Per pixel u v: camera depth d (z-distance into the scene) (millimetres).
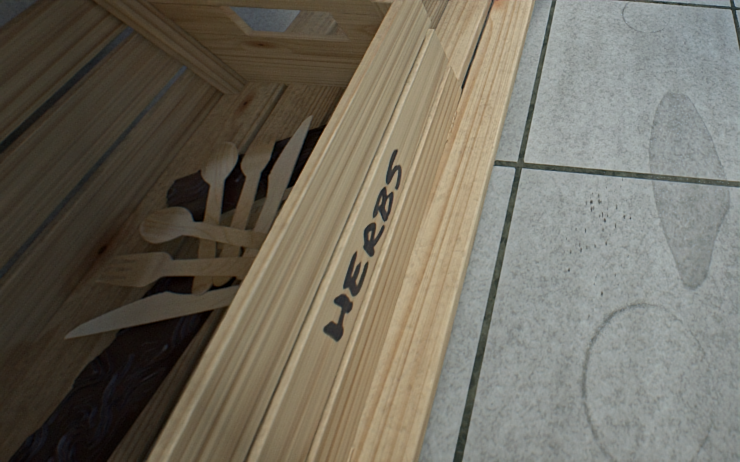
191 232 349
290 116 449
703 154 691
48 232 321
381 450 292
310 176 231
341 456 275
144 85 382
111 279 326
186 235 369
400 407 307
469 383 485
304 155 408
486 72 513
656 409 477
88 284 339
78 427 278
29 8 305
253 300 194
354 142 270
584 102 749
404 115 340
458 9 584
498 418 466
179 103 415
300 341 233
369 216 294
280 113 450
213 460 178
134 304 320
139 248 358
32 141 307
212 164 390
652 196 641
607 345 515
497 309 535
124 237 364
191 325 319
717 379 497
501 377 490
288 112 452
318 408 248
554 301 543
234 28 393
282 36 404
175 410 166
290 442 225
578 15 895
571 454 450
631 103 752
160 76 396
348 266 271
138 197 382
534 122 718
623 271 570
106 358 303
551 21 880
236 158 398
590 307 541
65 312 327
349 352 280
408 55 342
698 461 450
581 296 548
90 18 339
